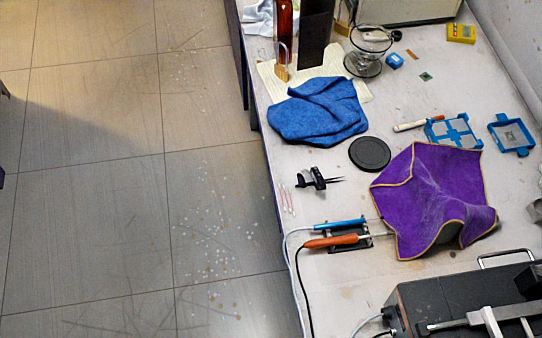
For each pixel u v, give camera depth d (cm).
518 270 87.1
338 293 98.0
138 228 189.0
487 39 137.4
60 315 171.0
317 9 121.8
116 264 181.1
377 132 119.7
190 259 182.3
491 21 135.1
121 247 184.7
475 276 86.4
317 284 99.0
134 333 167.8
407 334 83.6
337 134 116.4
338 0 145.9
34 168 203.5
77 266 180.6
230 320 170.4
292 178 112.5
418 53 134.3
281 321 170.3
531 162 115.2
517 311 80.5
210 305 173.2
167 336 167.3
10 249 184.1
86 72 232.6
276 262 181.9
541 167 112.6
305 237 104.5
